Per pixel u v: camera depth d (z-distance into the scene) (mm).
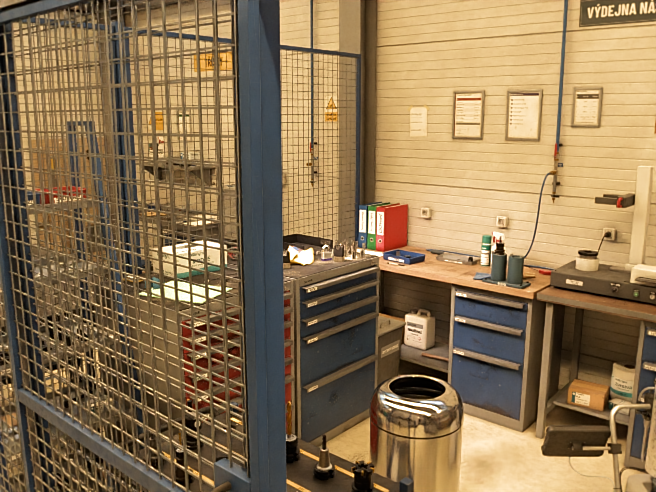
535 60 3897
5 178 1754
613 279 3349
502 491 3104
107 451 1518
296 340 3282
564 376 4087
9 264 1785
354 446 3546
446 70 4315
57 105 6518
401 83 4571
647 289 3210
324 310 3420
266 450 1138
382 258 4308
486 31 4080
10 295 1798
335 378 3520
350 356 3658
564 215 3928
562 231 3952
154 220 5933
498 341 3705
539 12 3834
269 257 1096
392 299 4928
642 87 3515
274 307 1122
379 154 4798
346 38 4576
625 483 3156
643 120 3539
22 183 1746
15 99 1700
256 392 1100
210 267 3342
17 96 1571
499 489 3122
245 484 1160
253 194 1032
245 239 1057
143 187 1334
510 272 3580
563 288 3547
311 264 3525
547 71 3859
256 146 1023
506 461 3380
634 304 3237
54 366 3870
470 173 4316
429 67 4399
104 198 1361
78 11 6516
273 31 1033
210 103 6015
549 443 2848
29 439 1897
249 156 1019
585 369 3986
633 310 3136
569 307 3996
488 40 4081
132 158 1269
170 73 6358
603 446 2844
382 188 4828
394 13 4518
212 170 6146
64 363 1630
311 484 1753
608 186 3724
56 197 2702
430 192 4551
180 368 1266
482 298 3695
